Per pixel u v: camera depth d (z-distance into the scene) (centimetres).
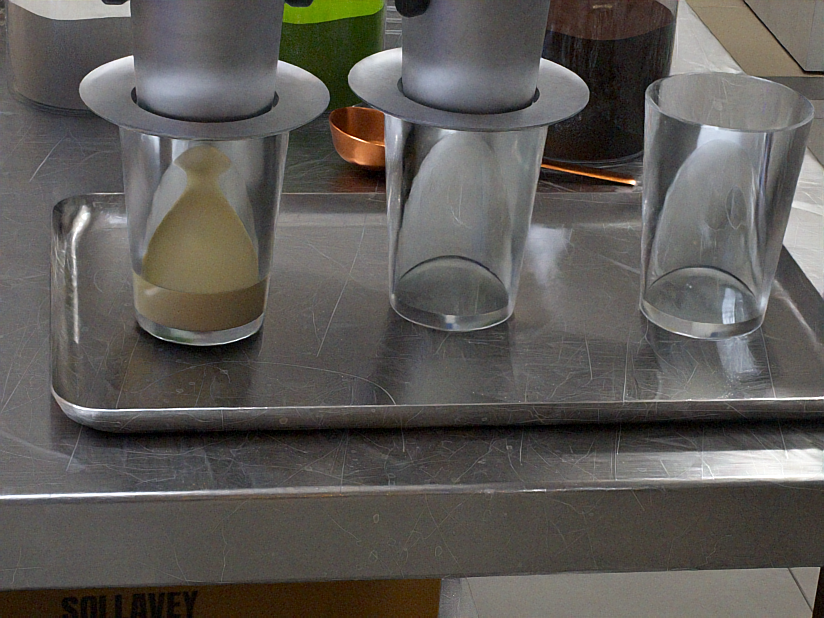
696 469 78.8
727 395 83.6
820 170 106.6
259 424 78.6
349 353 84.9
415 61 82.7
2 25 118.5
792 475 78.9
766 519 79.2
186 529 75.6
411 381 83.0
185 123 79.6
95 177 100.1
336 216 96.3
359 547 77.0
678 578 234.6
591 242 96.1
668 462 79.2
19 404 80.1
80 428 78.7
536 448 79.5
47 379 82.0
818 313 89.3
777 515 79.2
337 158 104.1
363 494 76.2
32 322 86.2
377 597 151.4
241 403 80.6
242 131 79.2
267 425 78.7
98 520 74.9
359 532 76.8
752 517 79.0
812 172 106.3
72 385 80.7
